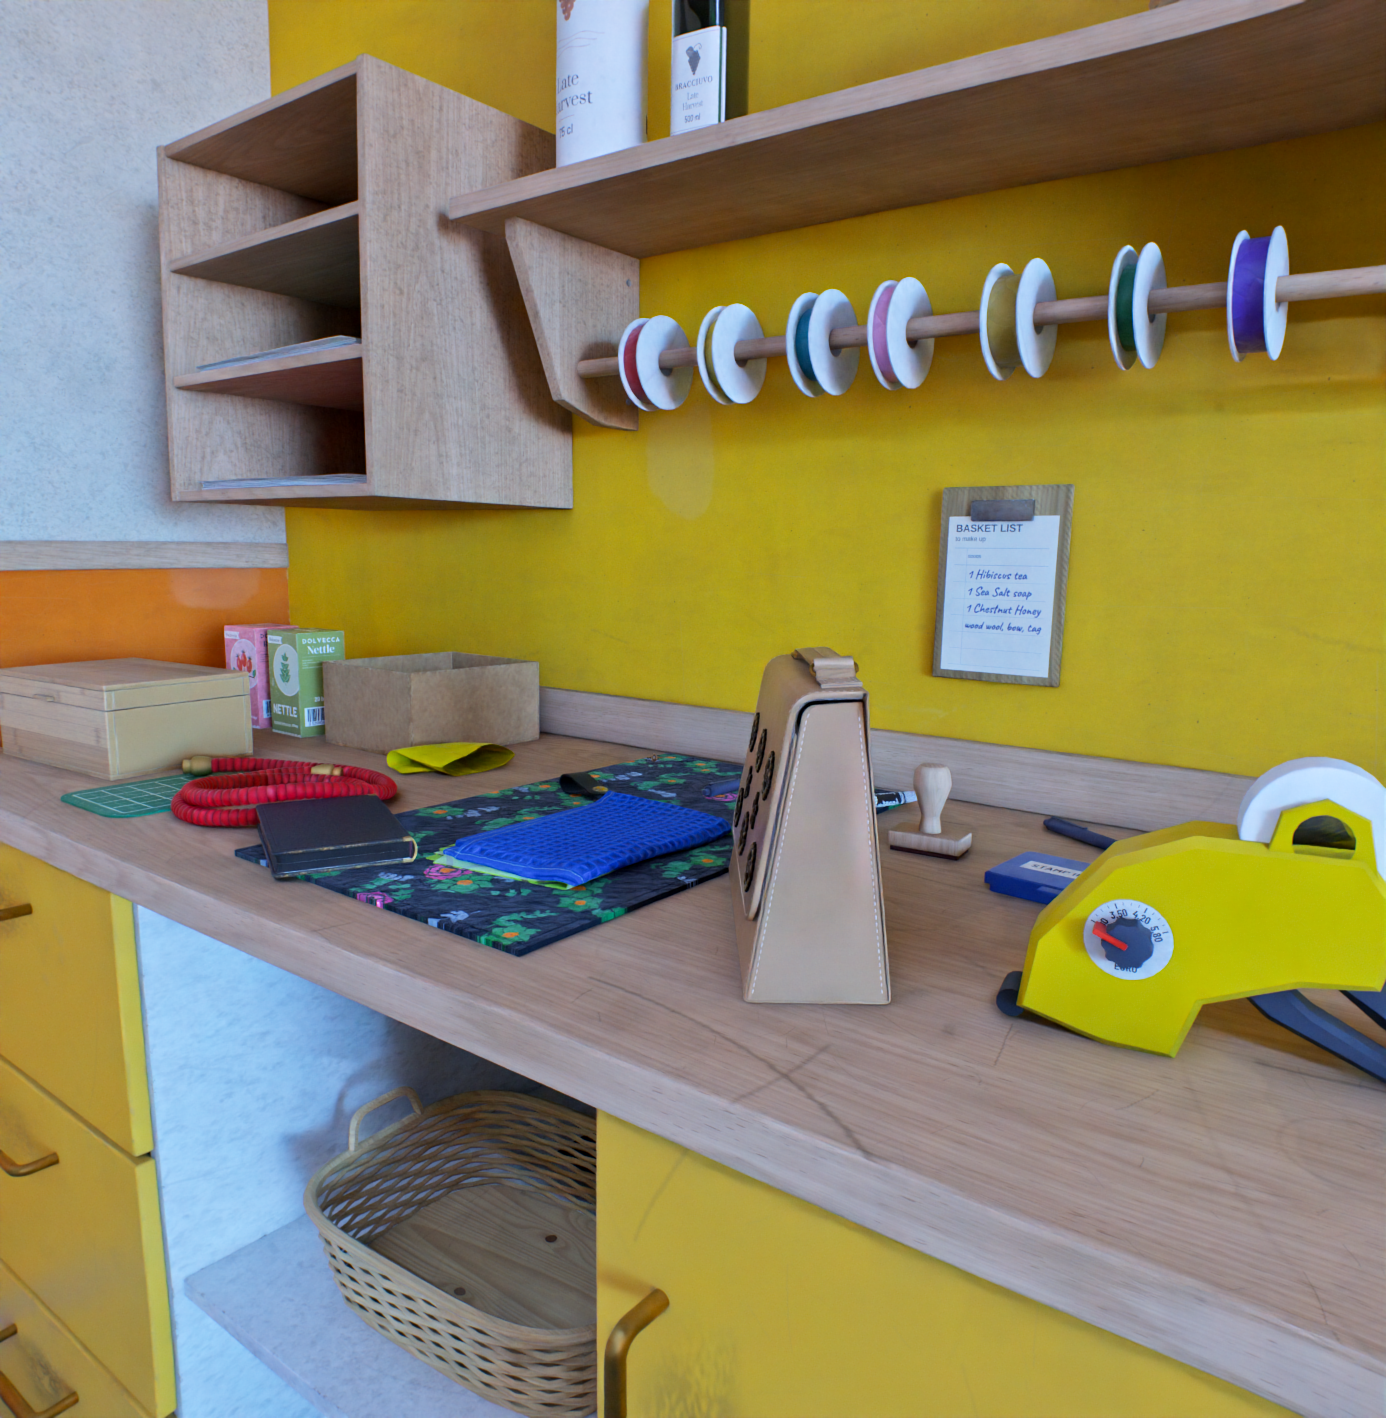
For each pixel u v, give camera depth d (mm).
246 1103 958
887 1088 473
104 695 1034
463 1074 1171
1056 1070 493
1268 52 669
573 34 1030
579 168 952
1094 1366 387
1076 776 951
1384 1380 315
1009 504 963
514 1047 539
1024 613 972
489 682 1238
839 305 956
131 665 1204
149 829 875
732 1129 458
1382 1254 362
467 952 621
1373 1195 396
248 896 714
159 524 1526
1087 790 947
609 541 1279
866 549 1071
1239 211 836
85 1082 925
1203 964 490
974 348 980
